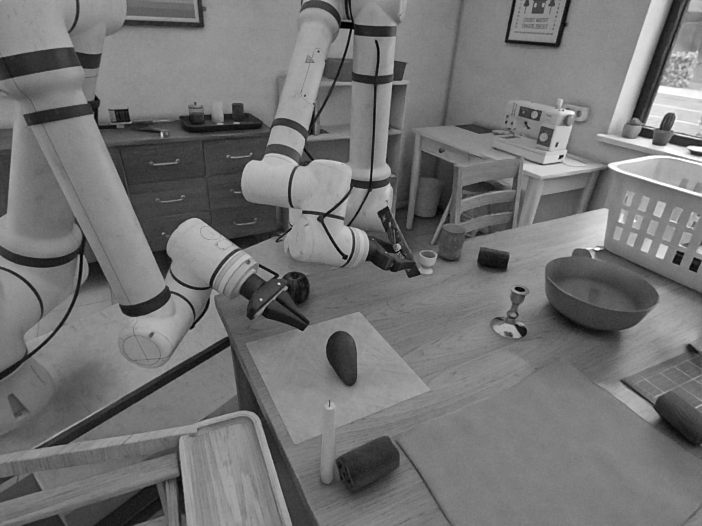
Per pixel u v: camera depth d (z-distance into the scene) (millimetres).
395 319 1033
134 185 2184
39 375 916
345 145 3115
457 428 755
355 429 748
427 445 723
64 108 616
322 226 948
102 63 2240
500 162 1792
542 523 616
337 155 3122
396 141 3038
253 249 1575
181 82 2454
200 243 851
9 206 843
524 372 893
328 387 830
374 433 742
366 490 651
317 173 952
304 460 690
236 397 1365
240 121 2526
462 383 857
